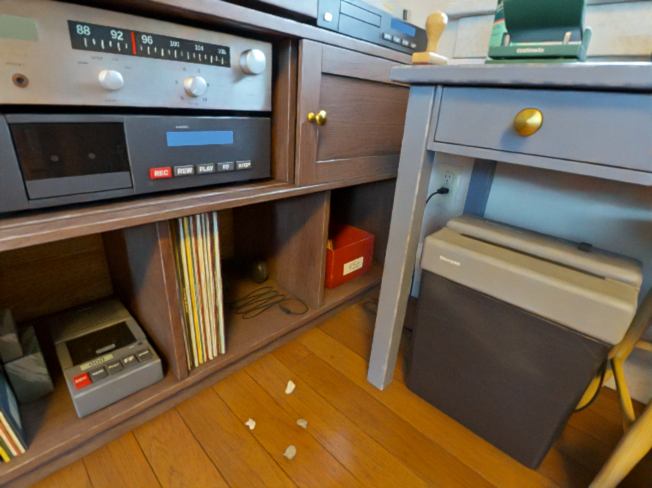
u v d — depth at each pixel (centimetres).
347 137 70.5
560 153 41.7
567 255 53.9
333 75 62.2
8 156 36.2
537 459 57.6
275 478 55.8
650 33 60.9
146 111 56.9
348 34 66.9
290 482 55.3
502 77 41.7
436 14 47.4
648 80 32.5
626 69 33.5
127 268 69.8
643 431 44.8
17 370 52.5
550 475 58.6
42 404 55.1
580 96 38.9
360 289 99.3
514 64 40.6
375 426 66.4
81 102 39.3
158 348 67.5
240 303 87.6
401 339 92.6
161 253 51.9
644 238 70.1
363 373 79.8
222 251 108.6
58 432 50.7
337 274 96.9
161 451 58.6
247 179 60.3
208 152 53.3
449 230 66.2
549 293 48.8
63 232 38.4
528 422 56.9
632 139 36.6
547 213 82.2
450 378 66.2
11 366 51.8
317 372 79.2
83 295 82.3
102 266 83.5
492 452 62.4
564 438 65.9
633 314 42.6
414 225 60.3
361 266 105.1
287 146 62.9
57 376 60.9
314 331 93.5
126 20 39.9
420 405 71.9
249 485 54.4
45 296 76.3
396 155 84.8
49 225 38.8
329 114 64.6
